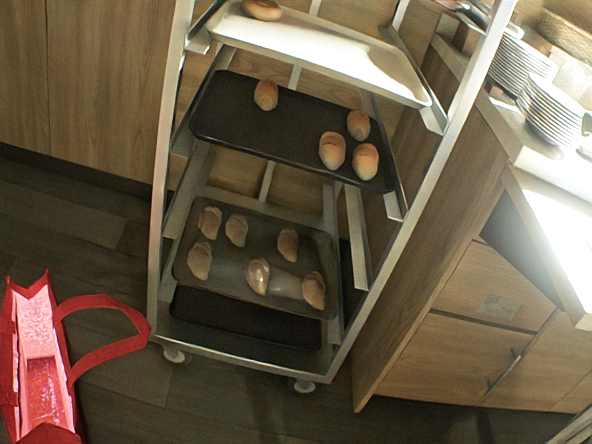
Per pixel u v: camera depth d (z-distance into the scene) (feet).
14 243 3.885
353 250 3.154
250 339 3.519
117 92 4.245
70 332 3.482
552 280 1.768
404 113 4.315
